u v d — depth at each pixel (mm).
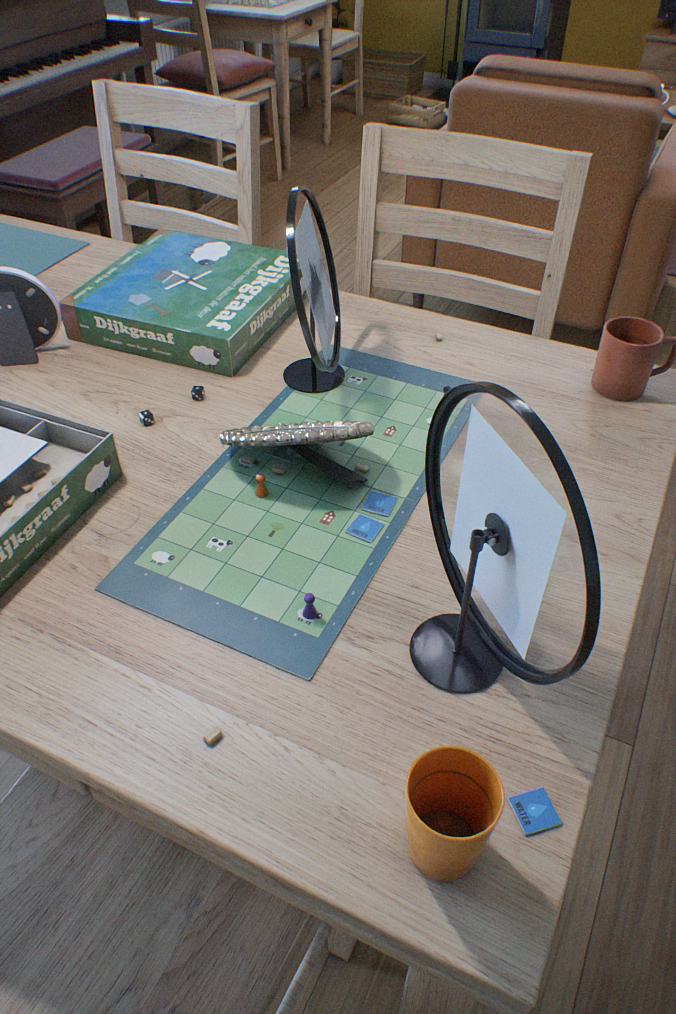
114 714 690
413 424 1009
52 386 1080
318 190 3635
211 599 787
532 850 599
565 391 1071
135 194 3602
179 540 850
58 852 885
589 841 1344
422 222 1402
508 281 2390
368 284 1501
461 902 570
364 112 4586
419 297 2630
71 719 685
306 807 626
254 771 649
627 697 1564
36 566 824
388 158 1358
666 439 991
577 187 1245
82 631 759
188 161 1584
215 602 784
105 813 920
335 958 1206
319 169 3849
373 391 1066
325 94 3957
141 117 1575
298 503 895
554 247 1314
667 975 1185
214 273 1201
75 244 1427
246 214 1554
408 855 597
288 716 689
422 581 809
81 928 824
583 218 2167
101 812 921
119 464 923
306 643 746
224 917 833
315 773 648
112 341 1140
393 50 4892
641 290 2220
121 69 2802
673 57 3999
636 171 2035
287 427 980
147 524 872
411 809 527
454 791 598
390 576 814
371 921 561
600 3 4316
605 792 1412
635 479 931
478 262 2399
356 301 1265
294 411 1031
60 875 866
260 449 970
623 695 1567
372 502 893
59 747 665
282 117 3659
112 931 822
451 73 4754
